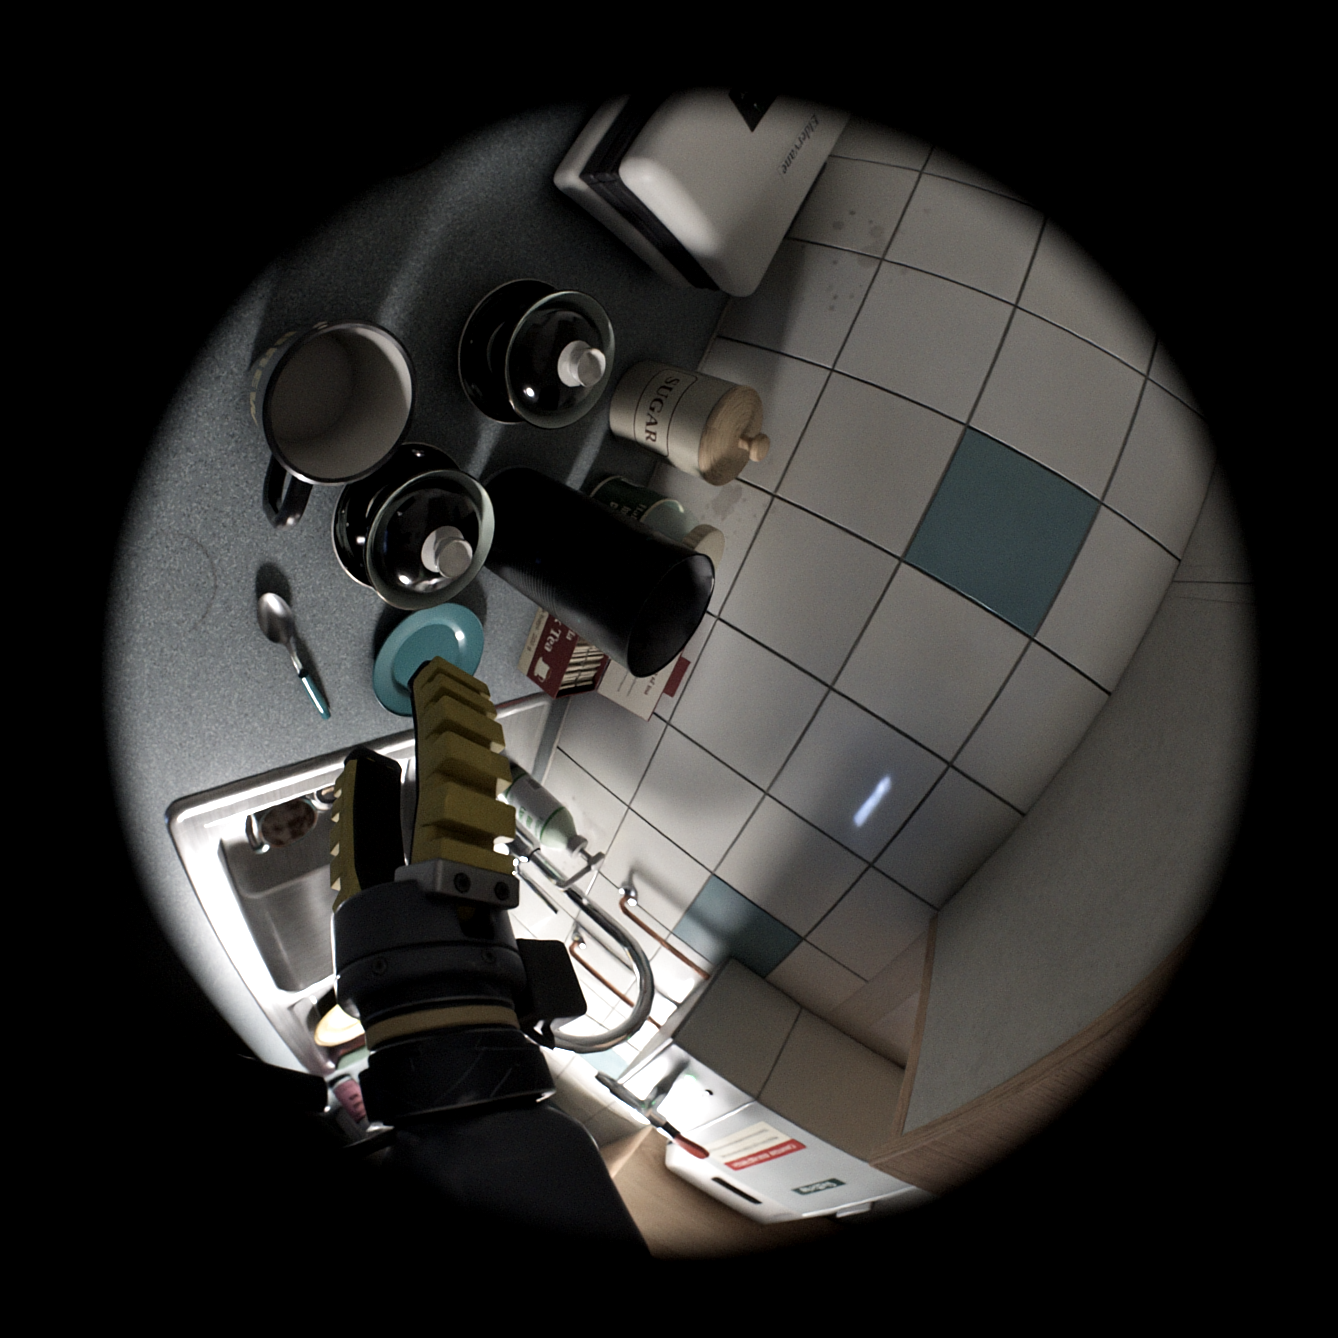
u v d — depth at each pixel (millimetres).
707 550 438
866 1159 368
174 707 214
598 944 764
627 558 308
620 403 419
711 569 354
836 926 534
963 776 436
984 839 432
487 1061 71
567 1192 56
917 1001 499
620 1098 477
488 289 260
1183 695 225
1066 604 360
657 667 374
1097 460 317
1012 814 414
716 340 481
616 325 371
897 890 488
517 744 624
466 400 307
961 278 336
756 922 592
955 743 436
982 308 336
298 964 472
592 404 327
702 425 382
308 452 203
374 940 81
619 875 701
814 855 535
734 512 513
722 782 581
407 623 366
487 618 460
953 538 406
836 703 494
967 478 387
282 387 187
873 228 362
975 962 317
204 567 202
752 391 394
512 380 265
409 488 252
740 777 567
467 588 417
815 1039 526
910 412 401
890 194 339
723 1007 535
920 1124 210
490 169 191
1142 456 291
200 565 199
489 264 246
